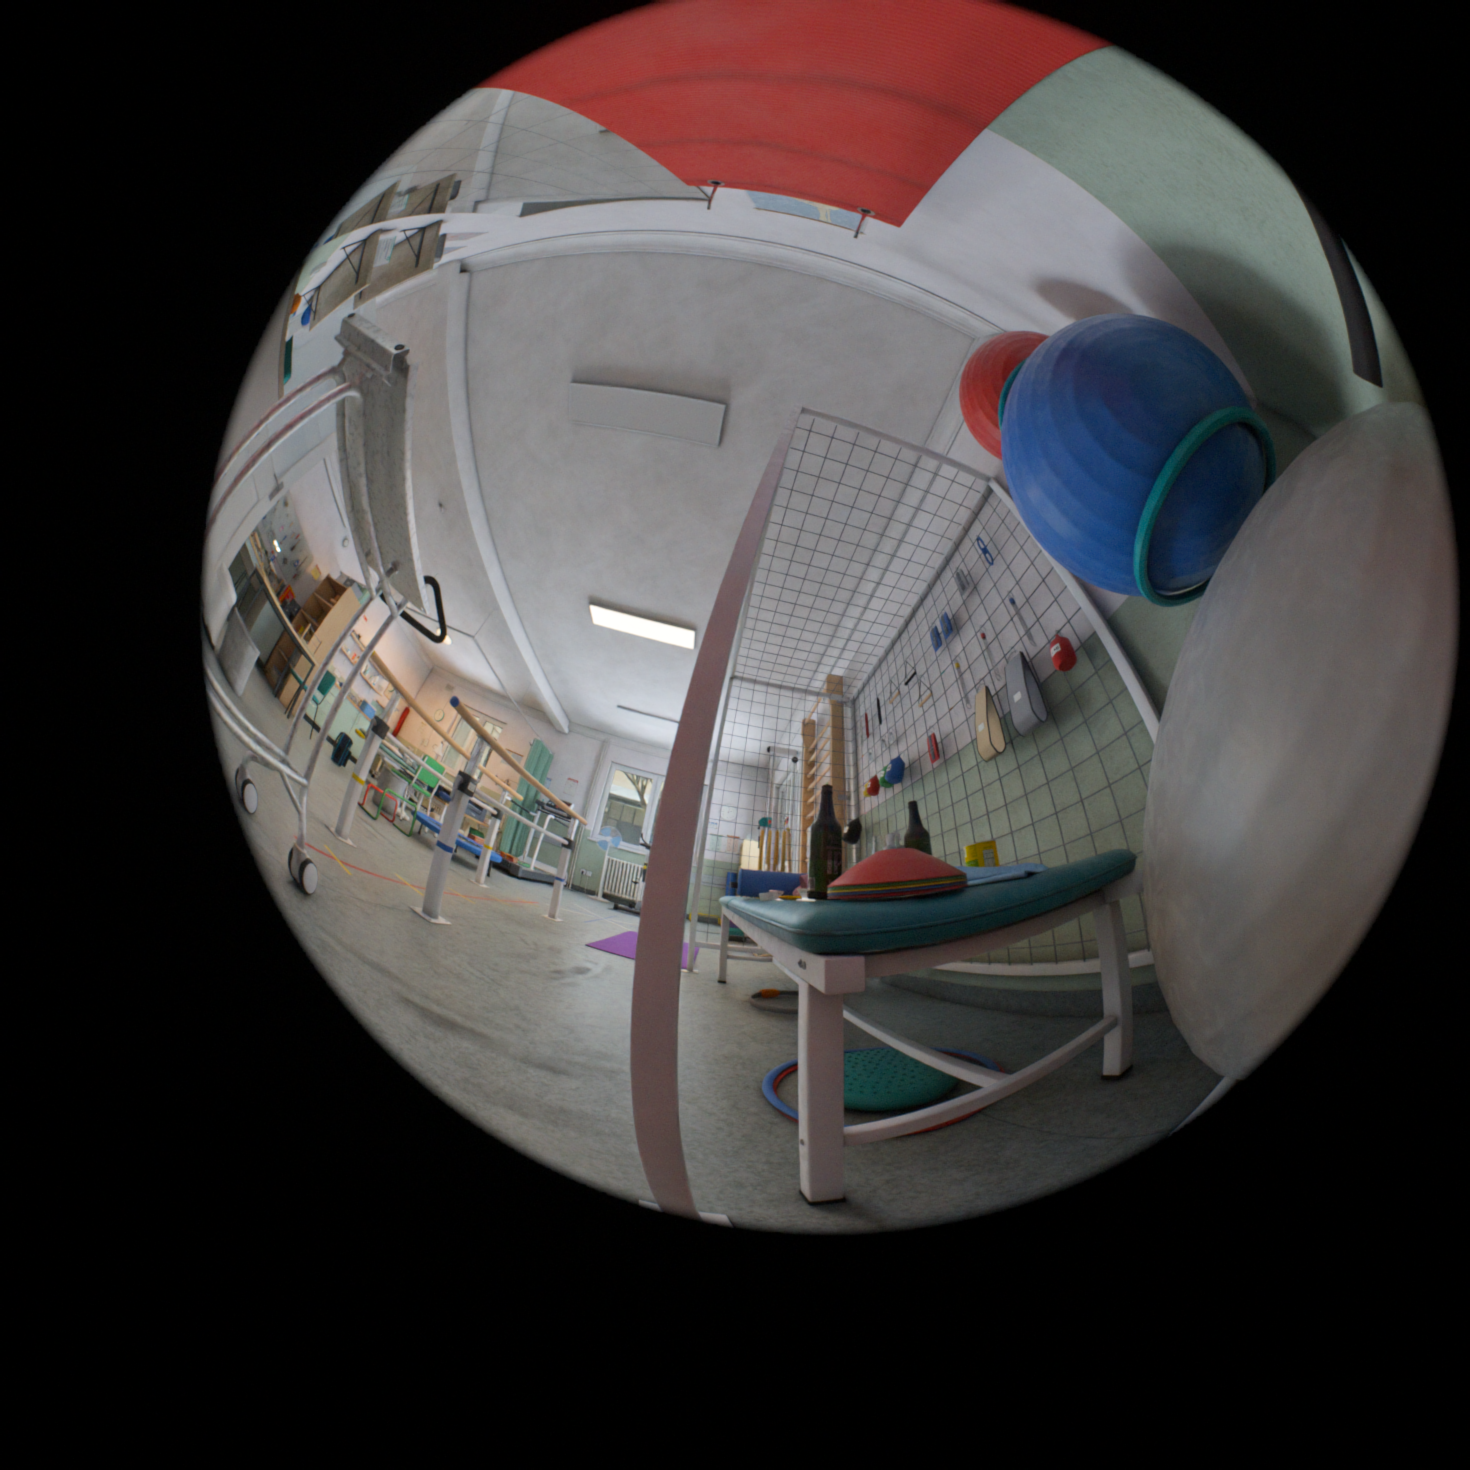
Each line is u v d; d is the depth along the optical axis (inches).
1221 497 10.53
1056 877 12.89
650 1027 4.31
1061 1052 5.75
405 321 32.42
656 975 5.74
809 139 9.30
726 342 67.93
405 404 9.37
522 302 48.74
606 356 65.98
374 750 22.73
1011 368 28.44
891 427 83.89
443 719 154.88
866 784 77.63
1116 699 29.33
